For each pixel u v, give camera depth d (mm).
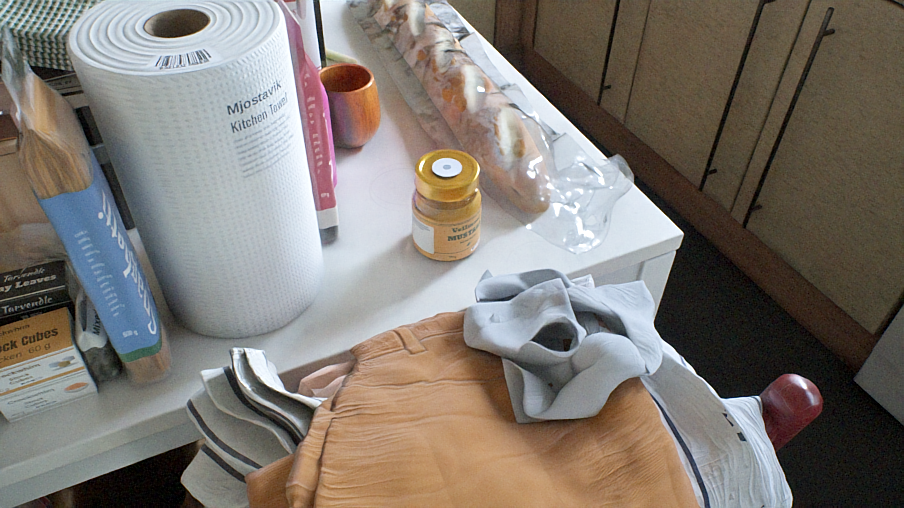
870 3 1184
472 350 548
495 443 469
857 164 1296
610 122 2017
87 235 476
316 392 554
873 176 1275
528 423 497
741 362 1535
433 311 650
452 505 412
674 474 458
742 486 485
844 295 1414
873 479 1343
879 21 1177
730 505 485
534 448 476
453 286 672
